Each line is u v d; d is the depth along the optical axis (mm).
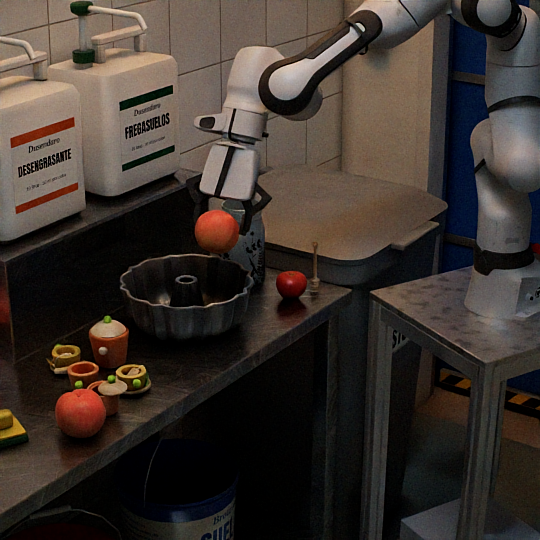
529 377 3635
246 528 2743
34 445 1906
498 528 2686
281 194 2826
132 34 2429
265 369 2830
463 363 2275
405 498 3249
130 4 2613
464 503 2357
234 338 2280
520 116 2228
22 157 2129
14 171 2119
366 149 3500
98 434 1942
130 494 2617
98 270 2578
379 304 2497
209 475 2656
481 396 2240
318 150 3439
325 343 2511
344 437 2789
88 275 2552
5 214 2132
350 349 2681
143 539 2469
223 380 2154
